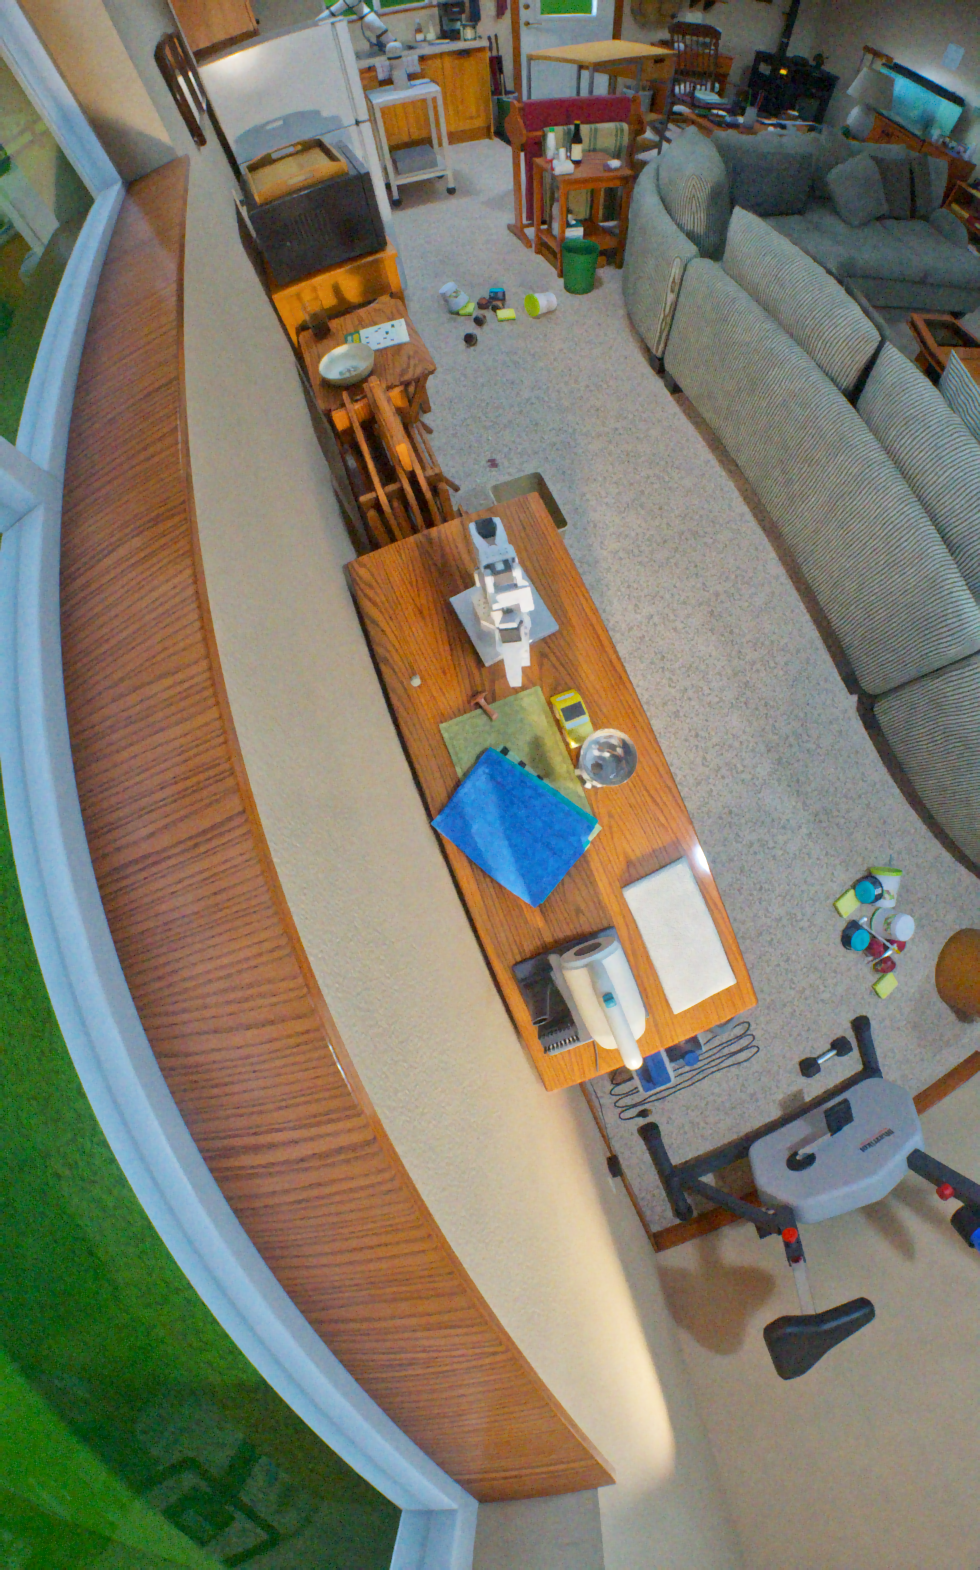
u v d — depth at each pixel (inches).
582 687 35.90
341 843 18.14
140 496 12.25
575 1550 4.77
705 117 57.71
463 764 35.25
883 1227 39.39
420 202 88.91
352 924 16.07
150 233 15.57
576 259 71.01
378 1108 11.84
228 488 18.02
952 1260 29.33
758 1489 15.15
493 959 33.53
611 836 34.44
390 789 28.91
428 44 60.71
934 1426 13.44
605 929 33.16
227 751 11.01
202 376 17.58
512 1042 32.06
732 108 52.29
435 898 28.98
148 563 11.85
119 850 10.75
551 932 33.67
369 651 38.61
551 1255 17.63
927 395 35.47
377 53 62.64
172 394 12.89
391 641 36.83
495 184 89.61
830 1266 38.05
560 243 72.36
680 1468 13.17
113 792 10.96
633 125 56.40
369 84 66.88
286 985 10.22
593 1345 15.30
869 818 64.47
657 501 72.02
